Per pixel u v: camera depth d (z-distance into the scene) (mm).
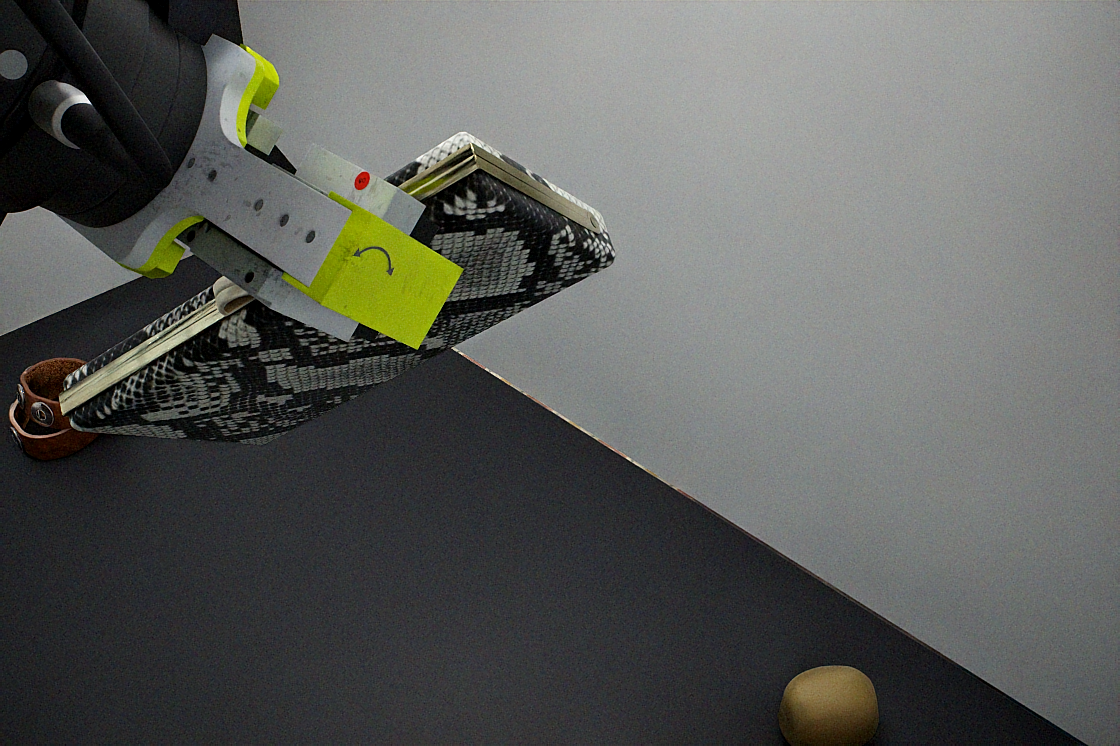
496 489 677
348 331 261
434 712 544
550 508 664
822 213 500
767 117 497
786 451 591
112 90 174
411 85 686
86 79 171
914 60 432
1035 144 412
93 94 173
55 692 551
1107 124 389
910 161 454
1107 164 396
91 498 667
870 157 467
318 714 543
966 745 531
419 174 308
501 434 720
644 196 580
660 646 579
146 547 634
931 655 576
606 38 547
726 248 554
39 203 230
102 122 197
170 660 568
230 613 594
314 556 630
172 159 242
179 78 240
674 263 587
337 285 209
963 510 520
